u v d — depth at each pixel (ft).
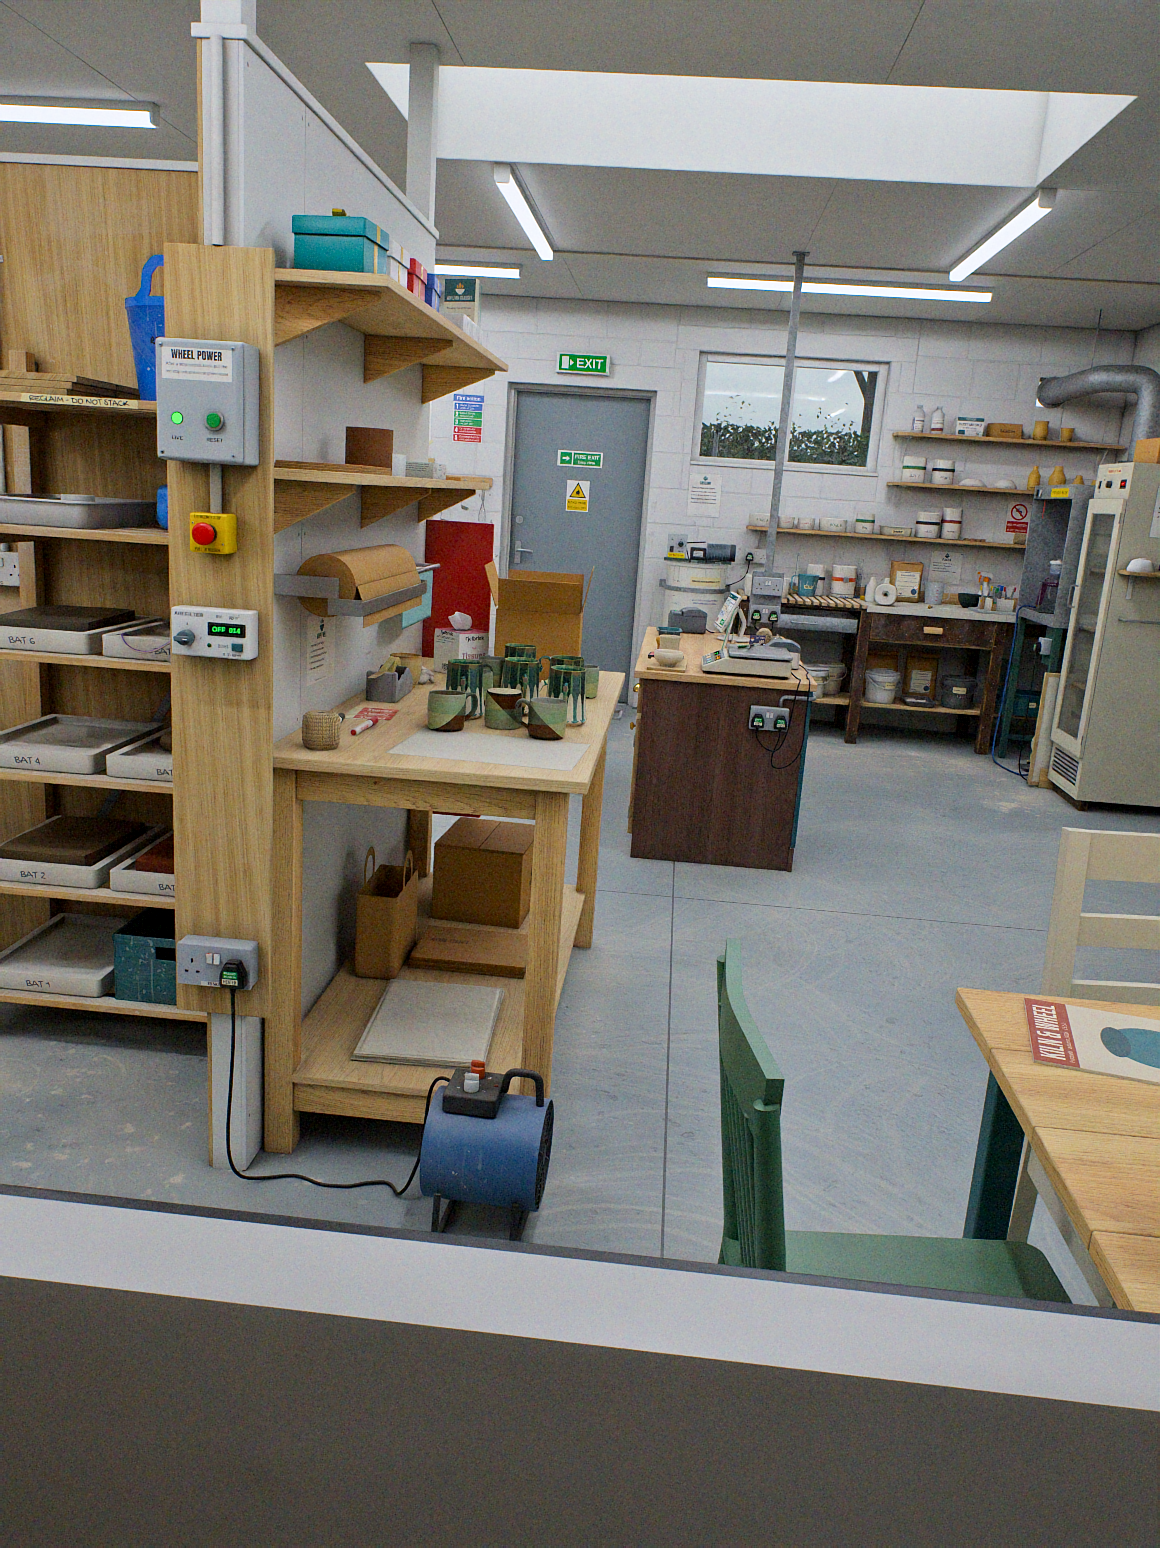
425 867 12.327
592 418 25.549
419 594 9.229
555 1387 0.261
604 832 16.634
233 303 6.655
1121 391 21.040
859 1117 9.308
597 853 12.132
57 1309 0.268
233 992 7.439
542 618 10.877
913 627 23.451
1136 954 13.281
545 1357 0.261
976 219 15.670
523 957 10.152
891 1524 0.257
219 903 7.522
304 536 8.134
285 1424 0.266
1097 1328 0.278
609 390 25.145
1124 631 18.960
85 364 9.772
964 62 10.292
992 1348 0.269
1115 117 11.416
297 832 7.785
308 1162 8.196
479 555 11.980
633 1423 0.260
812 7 9.370
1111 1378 0.262
